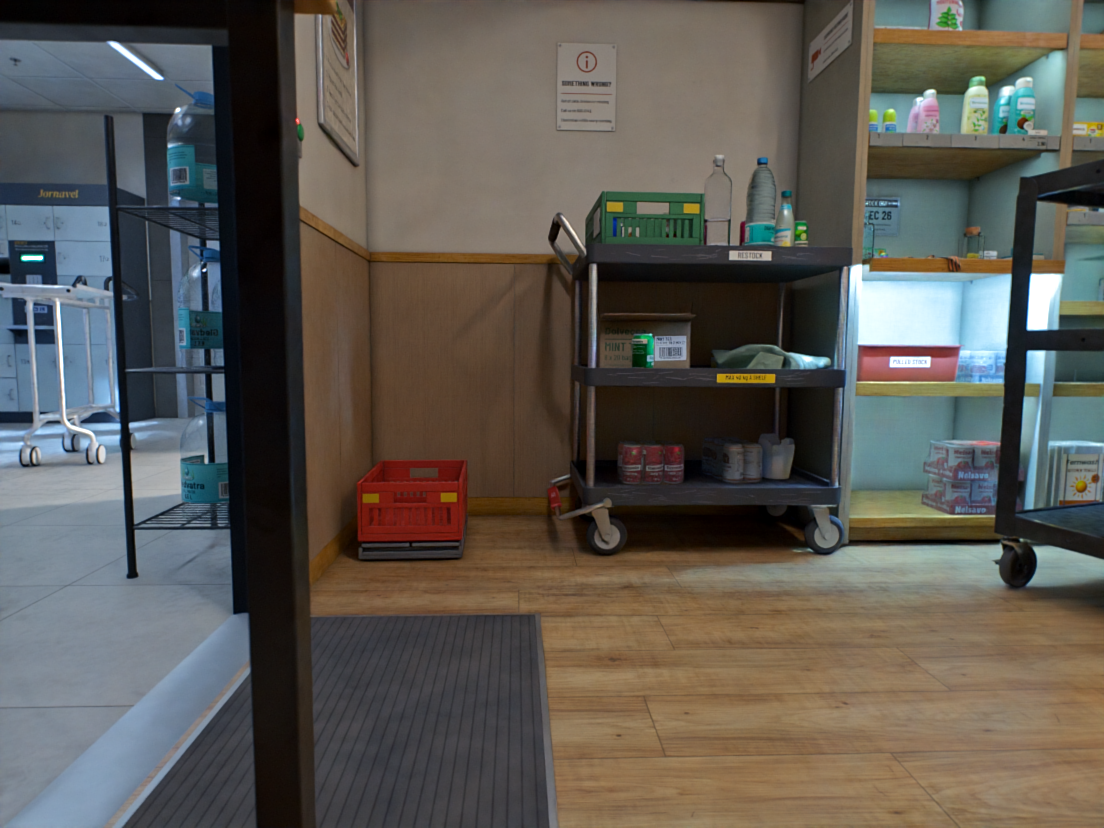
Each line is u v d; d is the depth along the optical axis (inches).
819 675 49.99
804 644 55.28
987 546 83.73
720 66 93.22
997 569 74.84
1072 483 84.94
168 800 35.45
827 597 65.92
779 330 93.71
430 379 95.29
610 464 95.42
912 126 83.07
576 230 94.46
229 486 59.46
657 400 97.00
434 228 93.58
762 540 85.69
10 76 191.61
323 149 71.98
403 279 93.81
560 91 92.42
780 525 93.17
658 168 94.15
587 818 34.53
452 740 41.07
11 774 37.75
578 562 76.27
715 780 37.66
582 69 92.27
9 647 53.69
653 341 77.62
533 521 94.40
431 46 91.29
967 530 85.00
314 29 68.68
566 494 97.72
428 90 91.81
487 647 53.95
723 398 97.40
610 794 36.41
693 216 75.63
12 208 203.51
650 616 60.88
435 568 73.82
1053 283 80.91
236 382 58.63
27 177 220.75
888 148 79.14
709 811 35.12
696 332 96.32
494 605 63.25
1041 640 56.37
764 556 78.99
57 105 214.33
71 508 100.10
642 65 92.74
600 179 93.94
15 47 173.26
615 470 92.48
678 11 92.28
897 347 83.11
